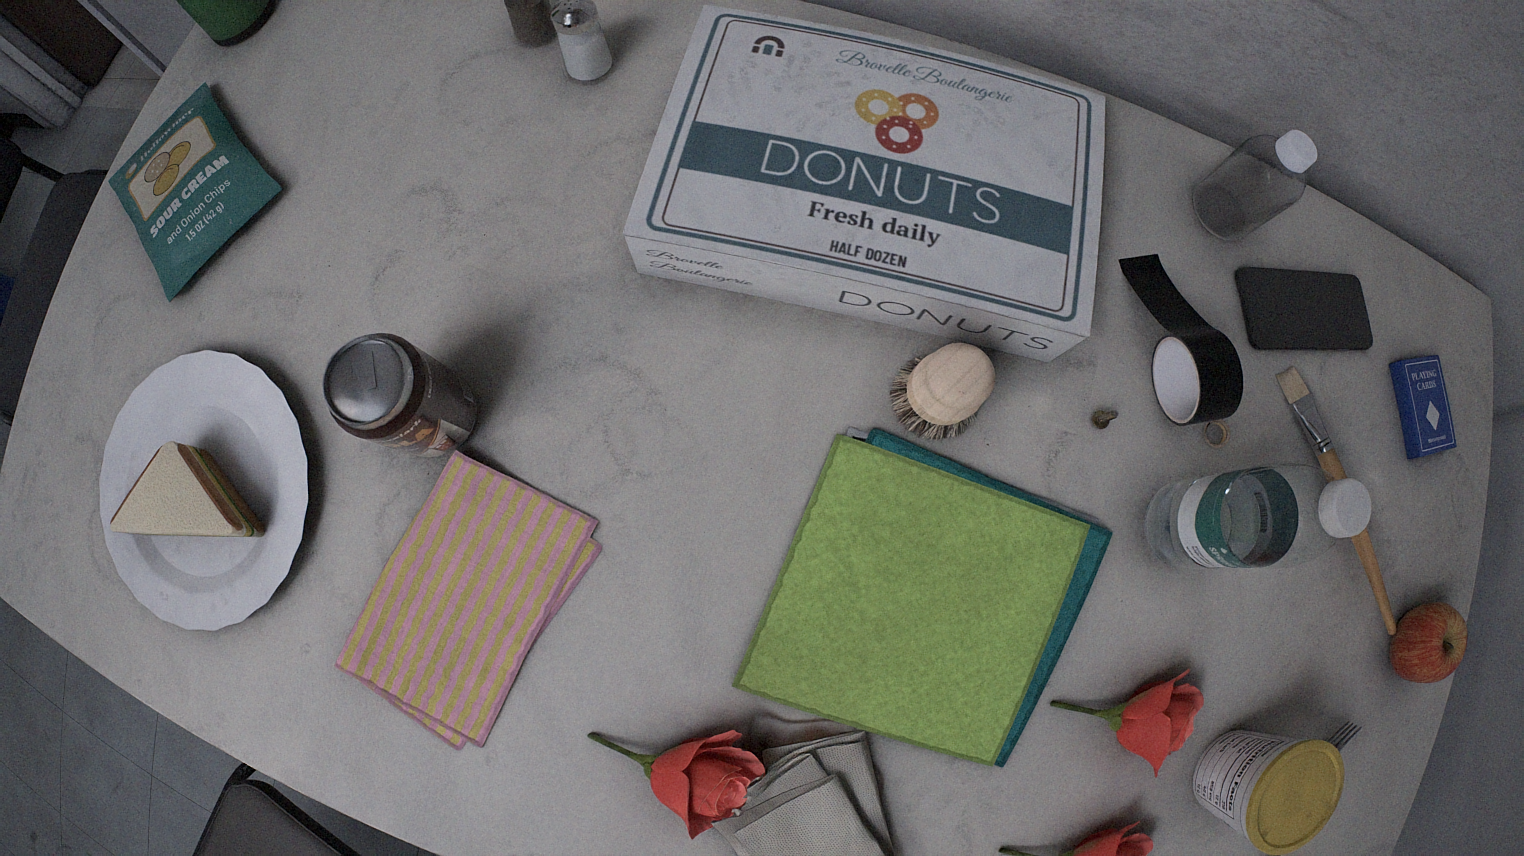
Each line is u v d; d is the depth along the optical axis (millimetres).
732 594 528
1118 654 519
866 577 524
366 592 528
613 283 561
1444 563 524
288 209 574
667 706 517
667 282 561
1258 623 521
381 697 516
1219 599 524
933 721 509
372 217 572
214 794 1187
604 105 584
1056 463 541
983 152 496
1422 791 749
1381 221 606
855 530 529
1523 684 628
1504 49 310
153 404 536
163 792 1183
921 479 534
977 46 633
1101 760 507
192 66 604
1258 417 545
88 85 1441
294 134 586
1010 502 531
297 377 552
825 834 490
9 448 545
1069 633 518
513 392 549
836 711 510
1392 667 506
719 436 544
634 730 514
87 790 1174
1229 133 606
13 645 1221
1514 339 642
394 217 571
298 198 576
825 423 545
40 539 531
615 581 530
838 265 483
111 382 553
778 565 531
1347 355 553
